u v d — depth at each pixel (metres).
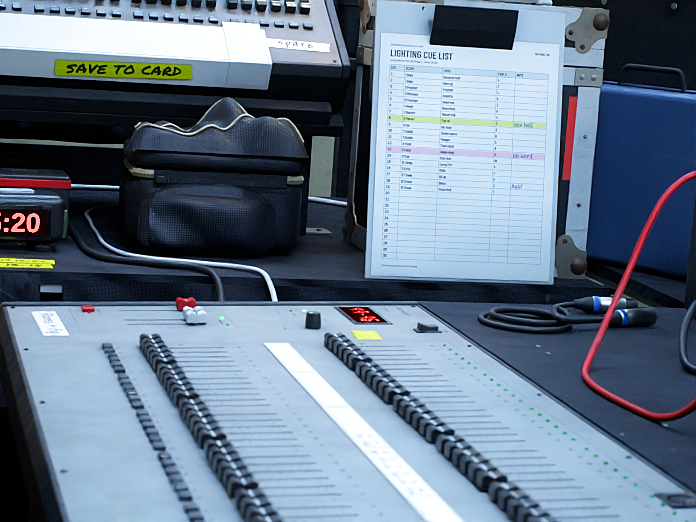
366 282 2.062
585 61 2.141
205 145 2.137
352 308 1.876
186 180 2.136
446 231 2.092
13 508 2.788
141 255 2.093
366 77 2.295
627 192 2.275
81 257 2.082
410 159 2.080
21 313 1.779
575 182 2.164
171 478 1.221
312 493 1.214
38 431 1.343
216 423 1.338
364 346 1.697
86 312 1.799
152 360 1.564
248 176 2.152
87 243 2.189
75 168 2.718
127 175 2.195
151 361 1.567
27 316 1.766
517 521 1.161
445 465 1.298
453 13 2.067
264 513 1.129
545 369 1.644
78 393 1.464
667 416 1.449
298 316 1.826
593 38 2.138
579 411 1.487
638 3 2.379
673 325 1.917
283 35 2.304
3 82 2.199
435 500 1.207
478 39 2.086
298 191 2.182
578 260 2.179
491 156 2.101
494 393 1.528
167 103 2.233
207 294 2.018
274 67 2.256
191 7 2.313
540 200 2.116
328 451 1.322
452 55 2.086
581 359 1.701
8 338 1.677
